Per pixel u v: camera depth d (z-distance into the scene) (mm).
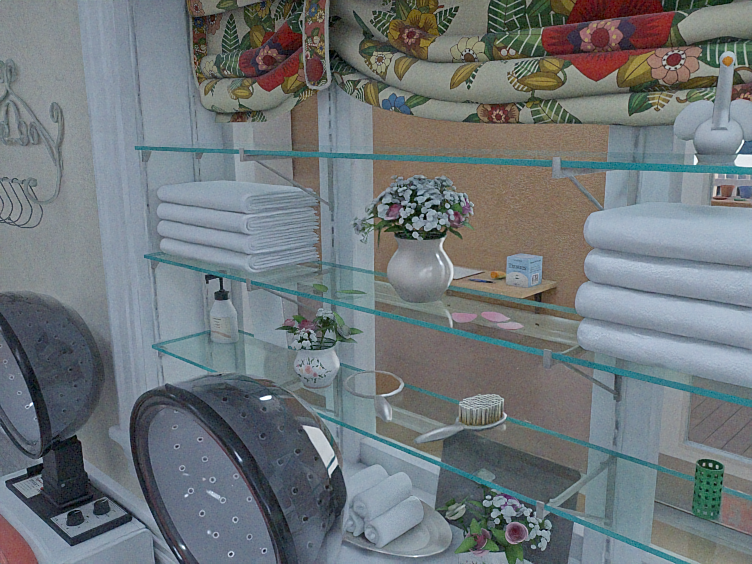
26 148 1827
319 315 1282
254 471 901
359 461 1484
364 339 1453
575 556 1156
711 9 807
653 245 752
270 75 1361
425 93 1107
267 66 1369
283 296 1321
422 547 1182
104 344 1702
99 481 1804
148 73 1477
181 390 958
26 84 1758
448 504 1086
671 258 766
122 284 1549
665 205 874
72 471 1695
